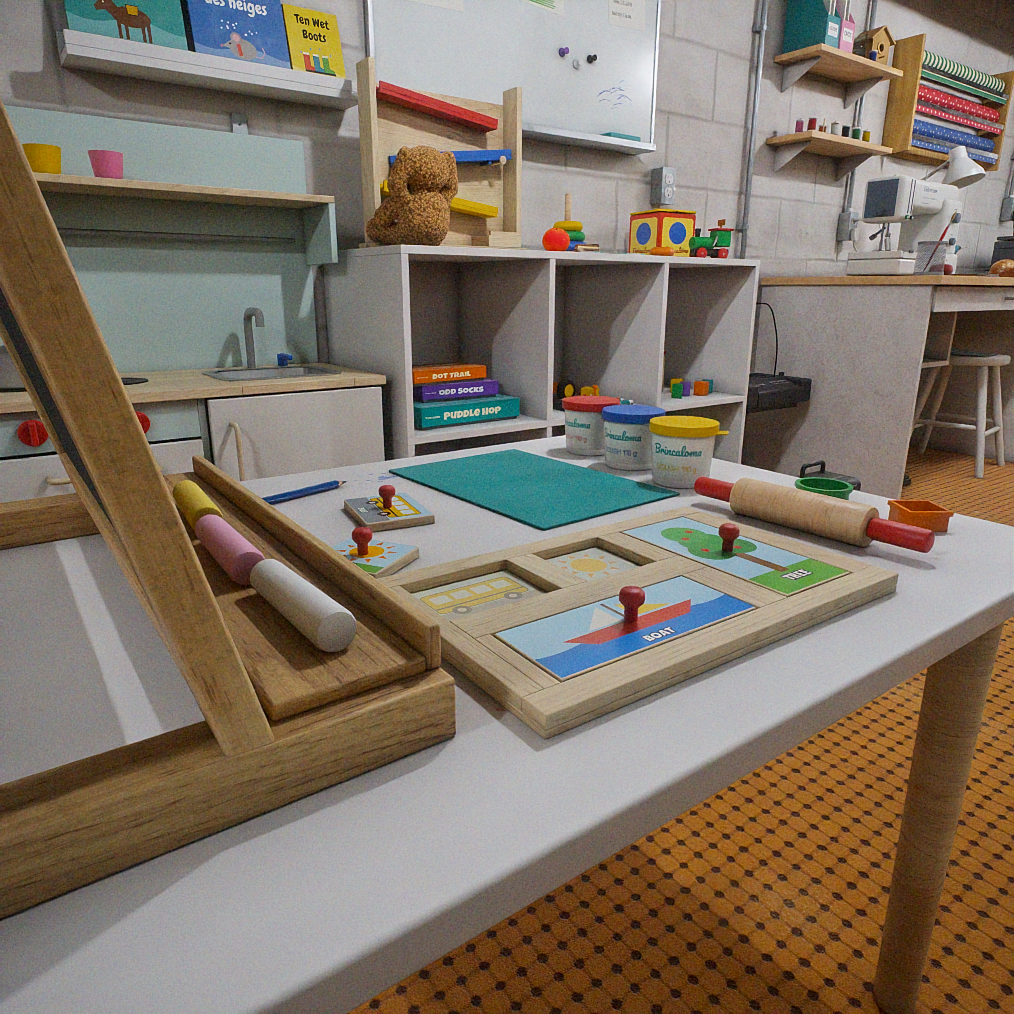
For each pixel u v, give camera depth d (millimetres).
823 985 753
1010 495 2566
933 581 511
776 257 2687
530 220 2022
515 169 1740
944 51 3021
